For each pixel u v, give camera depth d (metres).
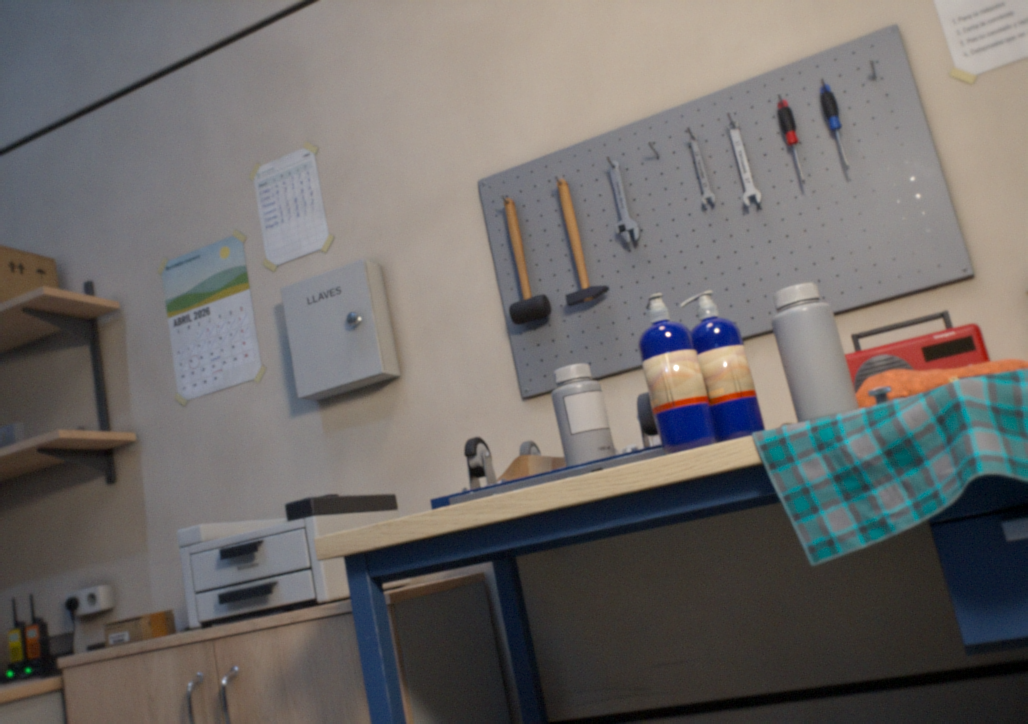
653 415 1.601
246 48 2.758
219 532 2.176
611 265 2.216
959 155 1.951
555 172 2.298
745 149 2.115
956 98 1.964
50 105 3.071
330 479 2.494
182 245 2.783
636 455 1.546
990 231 1.914
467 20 2.463
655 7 2.255
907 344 1.794
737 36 2.166
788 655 1.990
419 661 1.930
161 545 2.703
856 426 1.274
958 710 1.853
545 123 2.342
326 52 2.638
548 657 2.203
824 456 1.293
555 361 2.250
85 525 2.829
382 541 1.587
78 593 2.749
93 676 2.181
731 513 2.066
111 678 2.159
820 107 2.057
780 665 1.994
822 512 1.292
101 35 3.007
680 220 2.159
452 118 2.452
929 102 1.985
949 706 1.860
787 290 1.444
